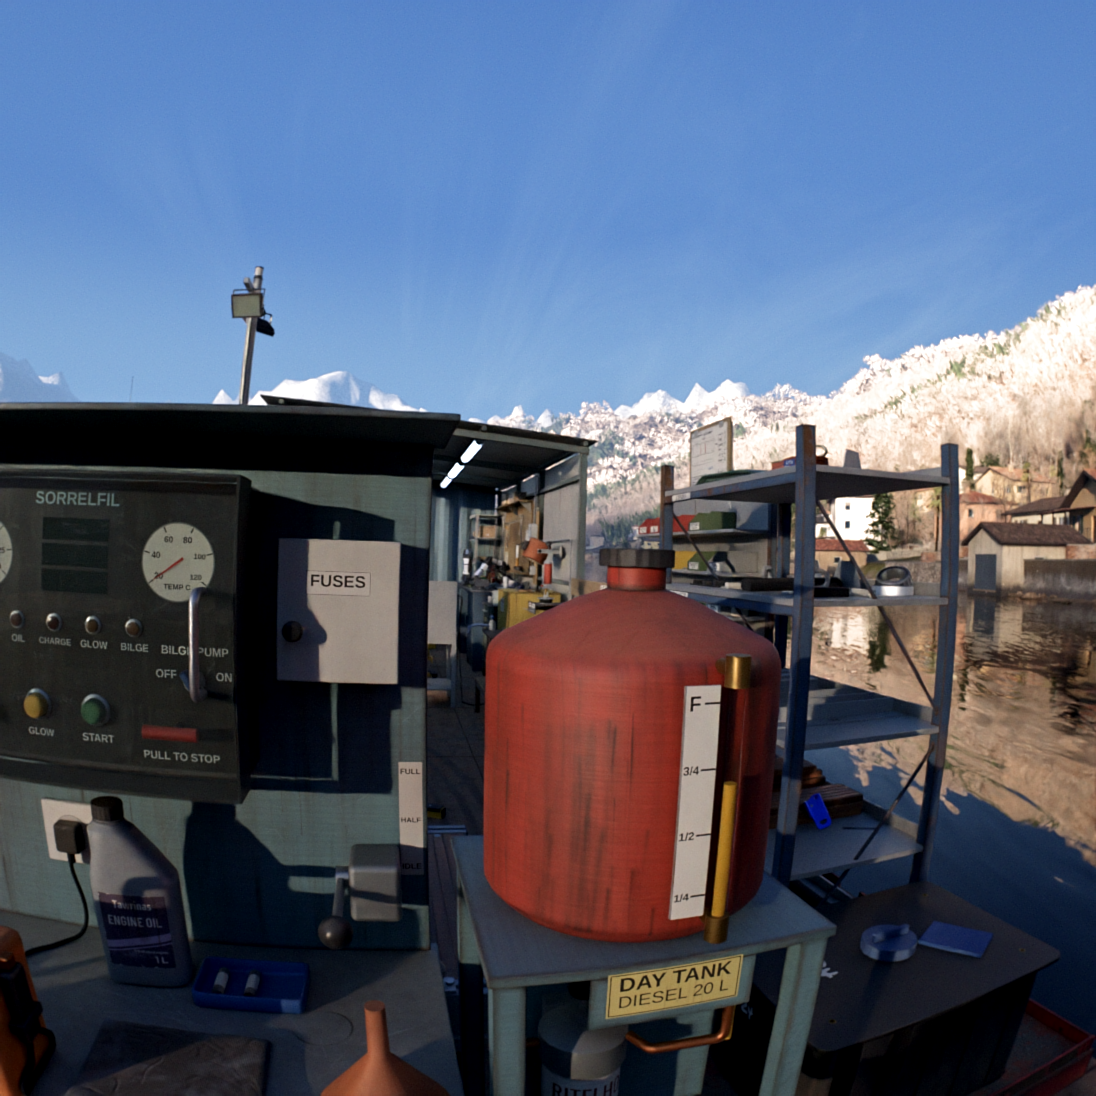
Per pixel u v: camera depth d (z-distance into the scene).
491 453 7.602
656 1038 0.732
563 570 6.956
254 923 0.764
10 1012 0.400
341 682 0.727
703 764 0.566
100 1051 0.475
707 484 2.301
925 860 1.813
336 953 0.780
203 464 0.773
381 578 0.739
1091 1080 1.177
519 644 0.651
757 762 0.623
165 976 0.626
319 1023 0.624
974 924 1.465
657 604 0.671
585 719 0.589
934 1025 1.161
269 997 0.652
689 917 0.581
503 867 0.638
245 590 0.693
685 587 2.445
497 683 0.661
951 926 1.458
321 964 0.748
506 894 0.633
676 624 0.642
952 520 1.845
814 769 2.341
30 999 0.426
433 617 5.991
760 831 0.638
